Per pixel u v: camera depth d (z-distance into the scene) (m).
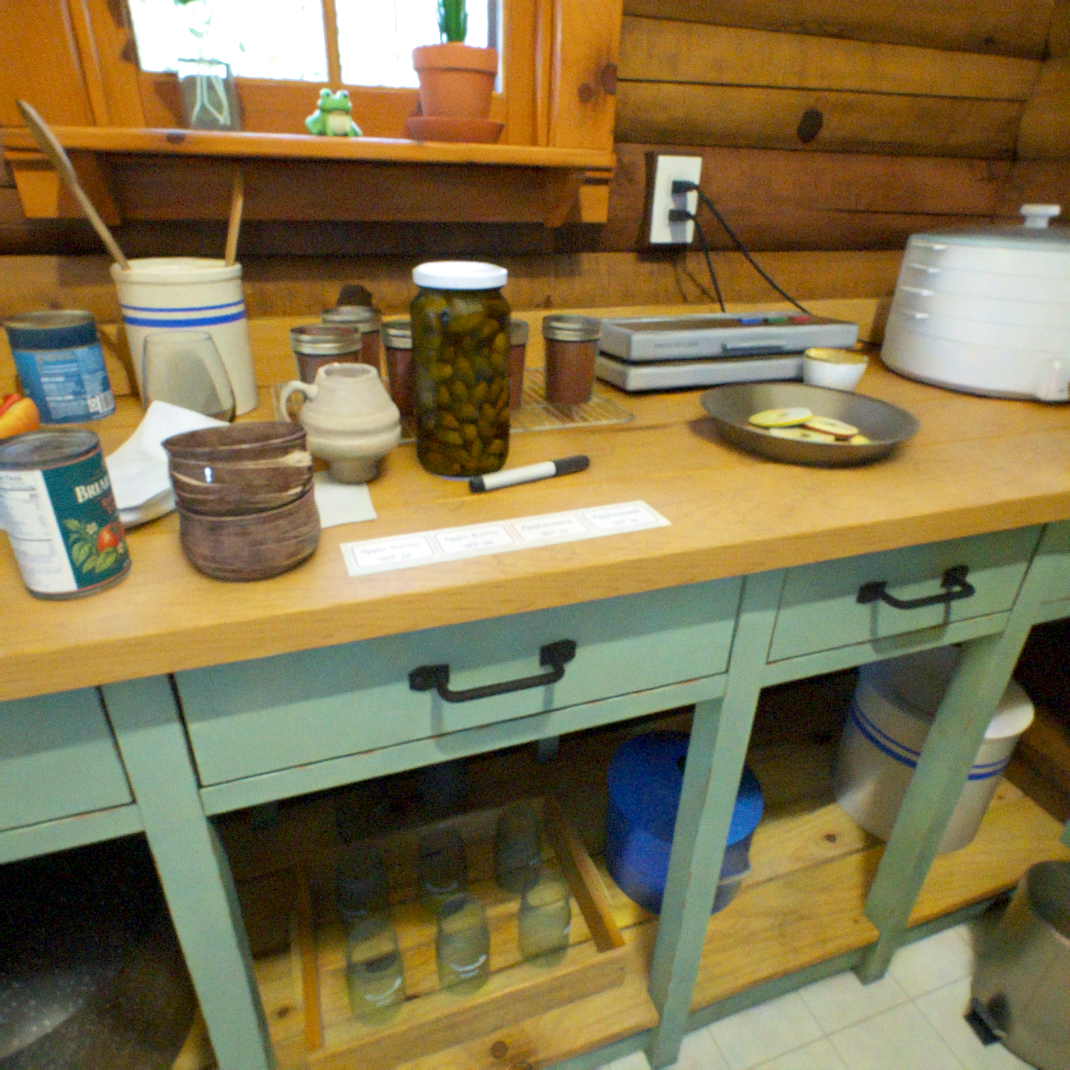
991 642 0.853
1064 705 1.290
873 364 1.185
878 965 1.133
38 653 0.435
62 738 0.498
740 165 1.103
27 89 0.767
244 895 1.127
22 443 0.472
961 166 1.243
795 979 1.100
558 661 0.597
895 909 1.064
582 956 1.044
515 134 0.996
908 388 1.050
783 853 1.224
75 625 0.457
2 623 0.457
